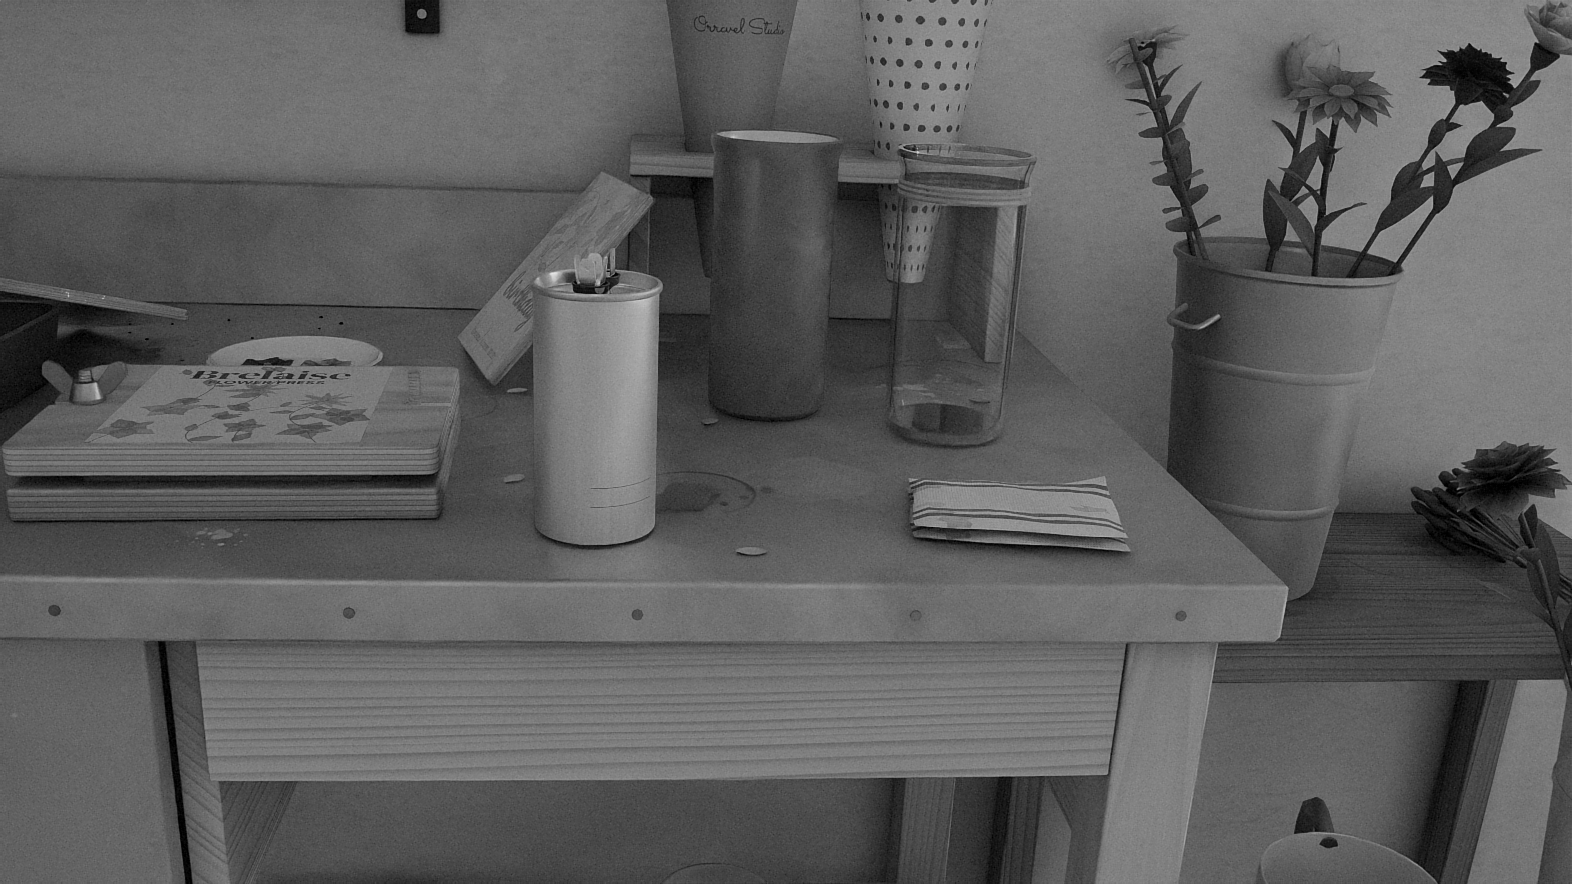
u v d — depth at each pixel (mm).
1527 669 939
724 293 800
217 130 1005
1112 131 1068
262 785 716
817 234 787
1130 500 717
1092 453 789
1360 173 1098
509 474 709
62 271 1011
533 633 592
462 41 1002
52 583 565
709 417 818
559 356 596
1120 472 759
